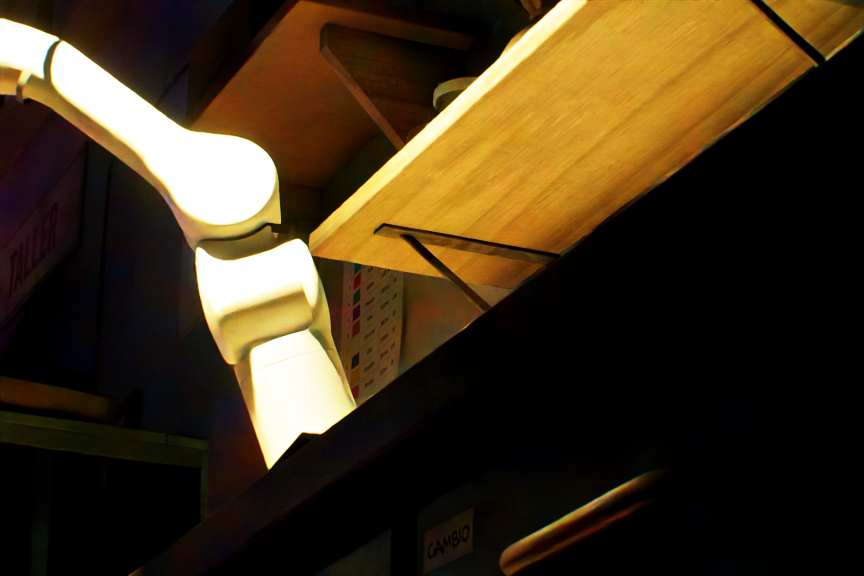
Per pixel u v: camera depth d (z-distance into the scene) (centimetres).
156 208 351.9
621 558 84.9
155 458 284.9
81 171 391.3
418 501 106.6
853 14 183.3
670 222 81.6
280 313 161.4
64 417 292.7
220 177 163.4
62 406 293.0
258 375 160.7
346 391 161.7
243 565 118.5
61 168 406.8
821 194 76.6
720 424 80.2
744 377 79.3
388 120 249.5
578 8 183.4
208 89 278.6
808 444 75.1
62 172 402.5
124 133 166.4
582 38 187.6
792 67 191.6
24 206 426.7
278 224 164.5
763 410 77.9
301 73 261.2
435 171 210.8
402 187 214.1
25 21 449.1
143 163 166.3
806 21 184.5
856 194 76.6
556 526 81.3
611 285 84.8
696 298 85.0
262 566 118.6
